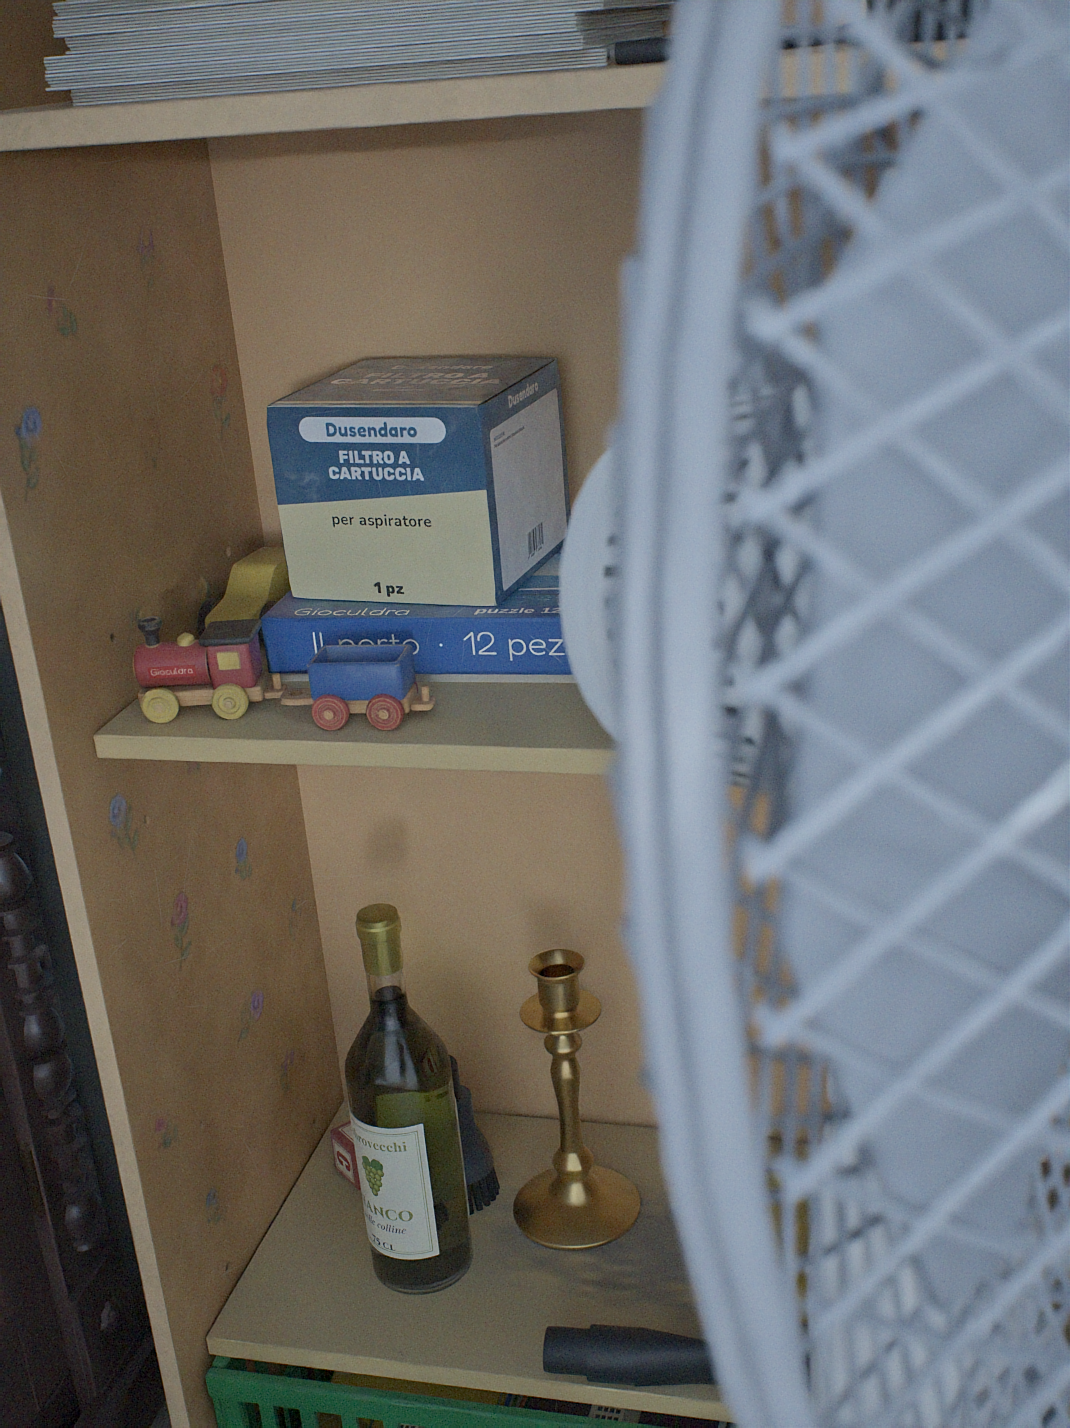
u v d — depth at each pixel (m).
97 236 1.041
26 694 0.996
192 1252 1.202
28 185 0.965
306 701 1.030
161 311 1.124
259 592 1.167
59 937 1.518
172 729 1.044
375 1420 1.306
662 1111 0.188
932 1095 0.184
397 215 1.170
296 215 1.188
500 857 1.350
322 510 1.085
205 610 1.165
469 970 1.400
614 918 1.347
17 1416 1.330
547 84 0.792
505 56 0.833
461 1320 1.217
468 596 1.074
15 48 0.949
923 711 0.219
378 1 0.840
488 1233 1.302
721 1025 0.178
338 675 1.009
